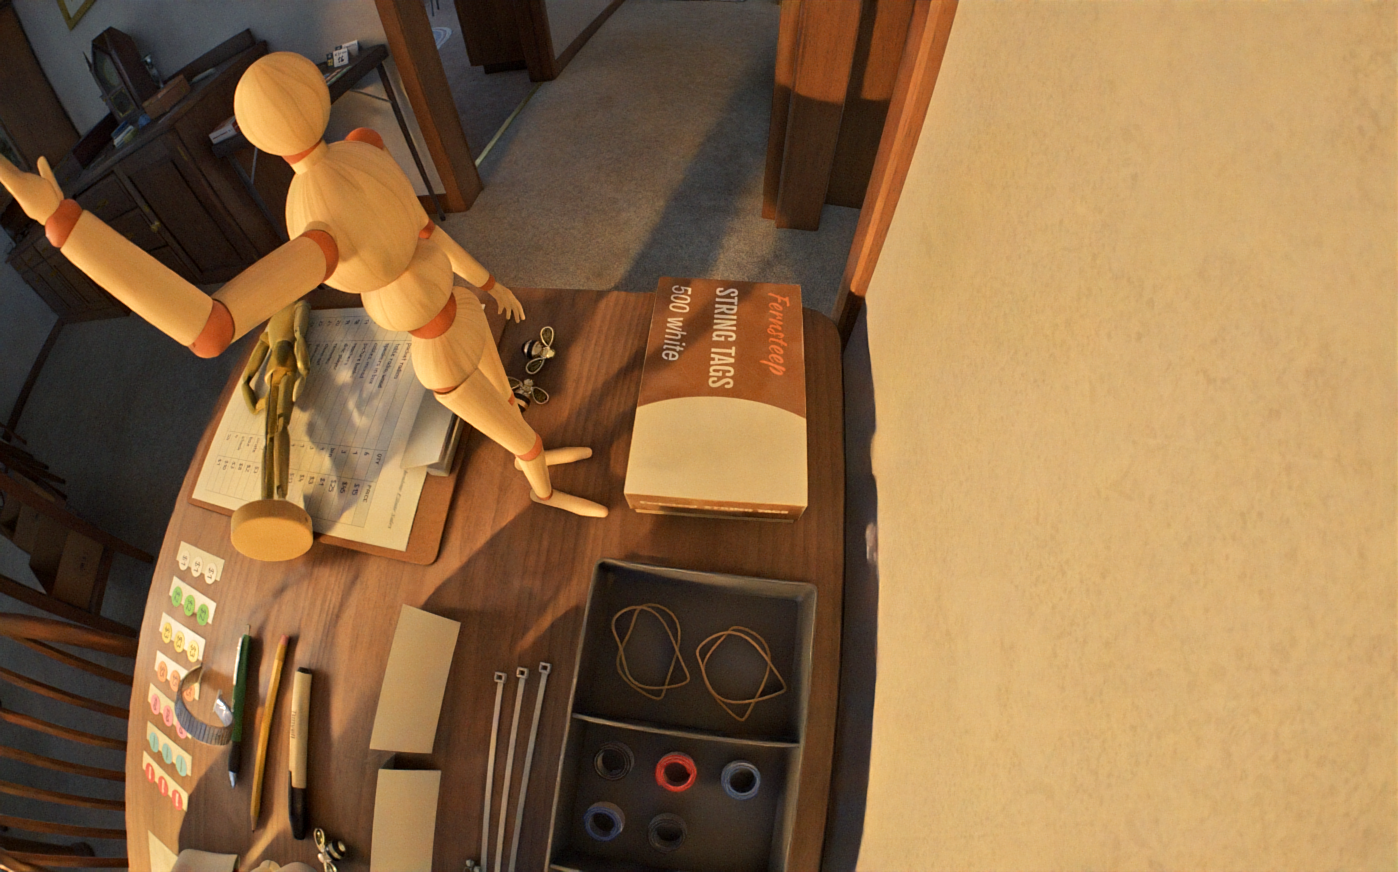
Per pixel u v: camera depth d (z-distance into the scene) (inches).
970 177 7.45
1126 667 3.20
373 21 36.49
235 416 13.83
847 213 62.04
